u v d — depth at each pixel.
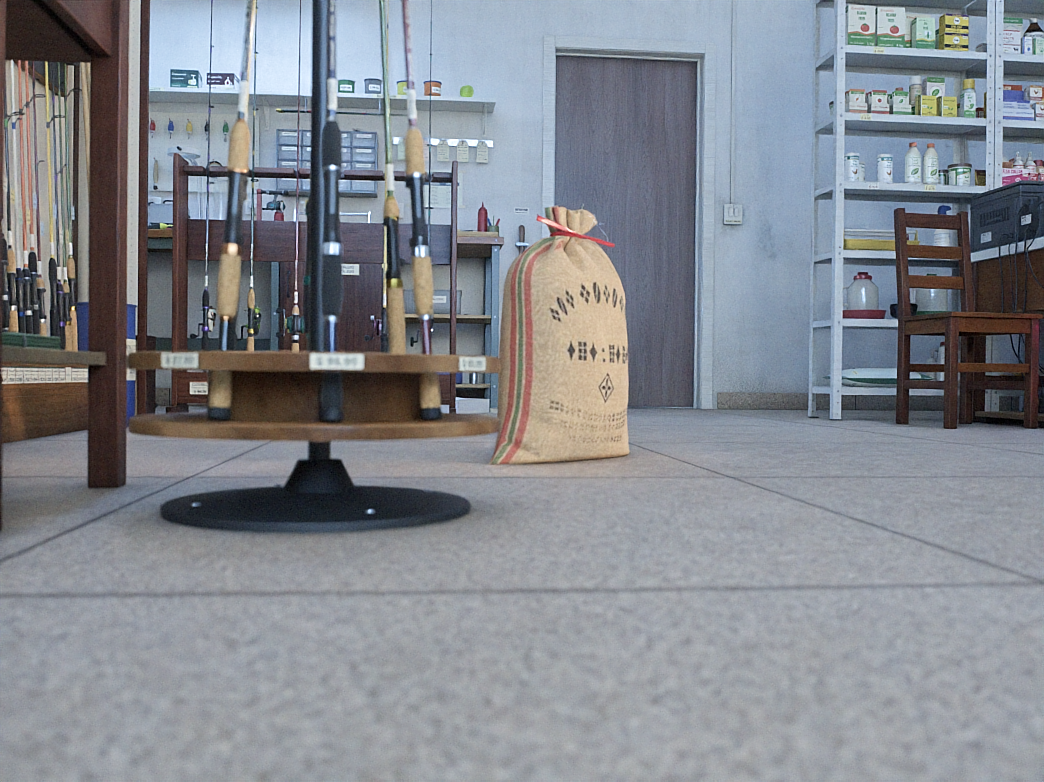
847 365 6.139
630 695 0.610
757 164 6.063
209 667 0.658
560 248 2.254
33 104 3.039
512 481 1.833
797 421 4.462
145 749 0.512
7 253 2.782
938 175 4.835
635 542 1.173
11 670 0.644
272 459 2.244
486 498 1.577
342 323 5.217
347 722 0.557
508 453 2.189
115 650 0.694
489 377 5.852
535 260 2.236
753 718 0.570
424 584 0.927
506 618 0.801
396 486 1.732
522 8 5.907
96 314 1.650
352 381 1.289
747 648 0.718
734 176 6.050
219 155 5.728
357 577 0.956
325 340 1.409
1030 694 0.615
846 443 2.987
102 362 1.635
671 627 0.777
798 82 6.080
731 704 0.594
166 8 5.705
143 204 3.616
